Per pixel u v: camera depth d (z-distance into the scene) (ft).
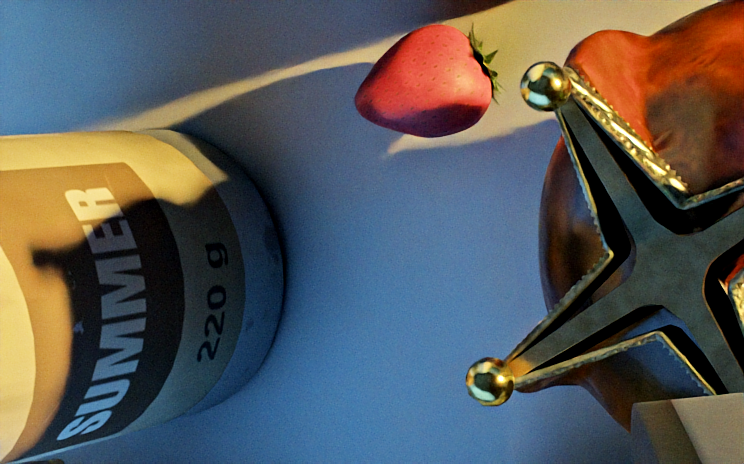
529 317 1.404
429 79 1.342
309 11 1.473
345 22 1.458
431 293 1.441
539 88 0.989
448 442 1.443
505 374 1.020
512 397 1.415
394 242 1.452
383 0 1.442
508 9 1.394
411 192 1.443
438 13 1.421
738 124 1.029
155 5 1.539
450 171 1.426
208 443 1.546
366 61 1.452
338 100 1.466
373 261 1.462
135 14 1.549
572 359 1.021
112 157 1.385
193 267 1.384
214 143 1.522
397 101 1.351
